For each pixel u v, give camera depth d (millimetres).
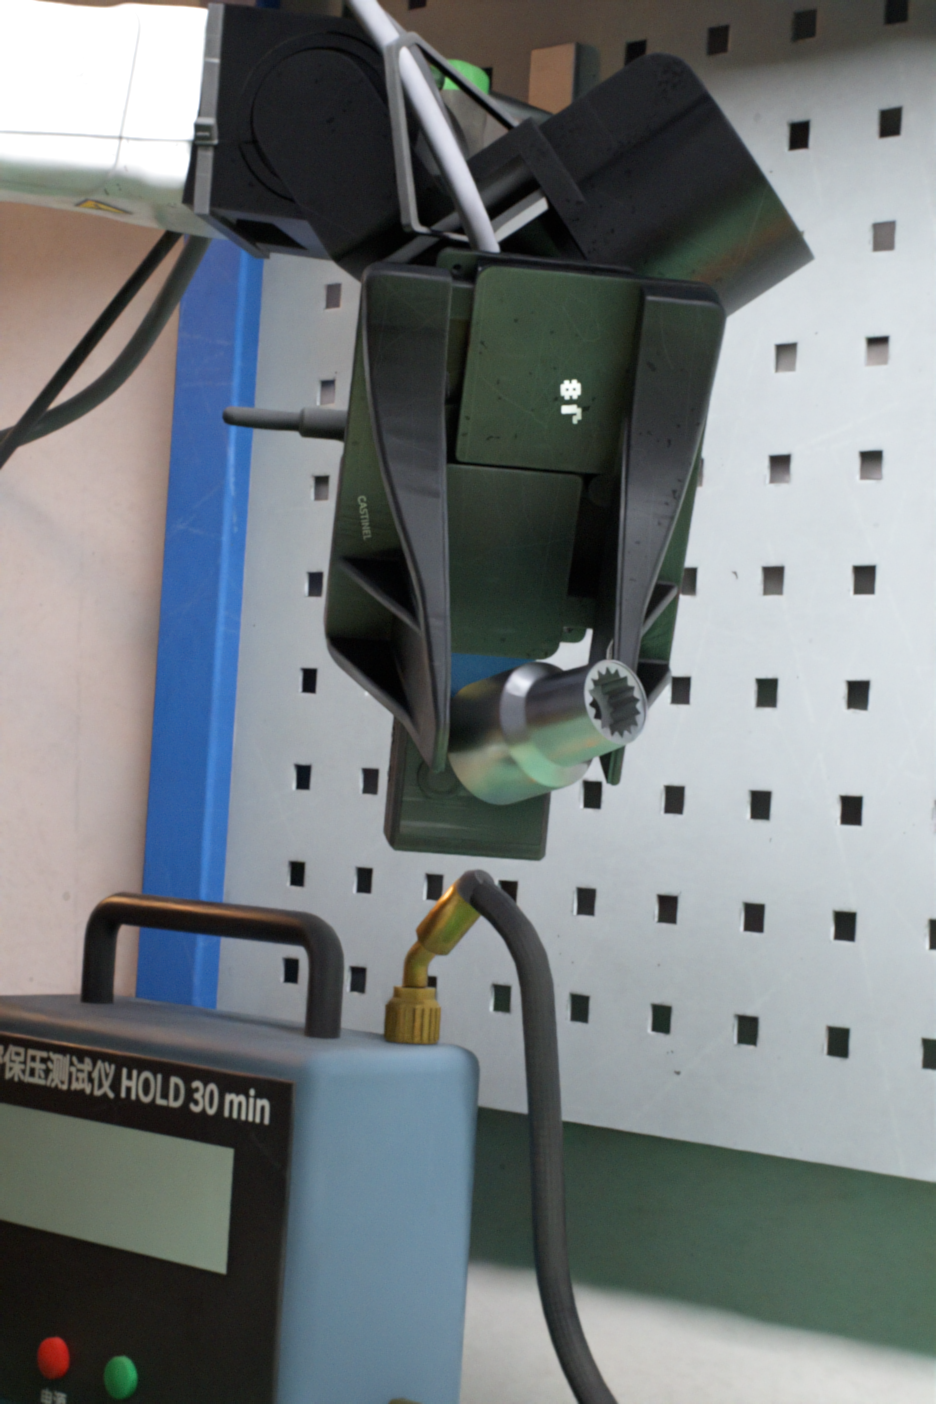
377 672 714
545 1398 1079
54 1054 999
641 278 712
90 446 1305
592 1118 1022
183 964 1163
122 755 1275
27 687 1326
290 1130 914
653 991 1006
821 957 957
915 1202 970
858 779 951
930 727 933
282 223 810
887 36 962
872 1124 938
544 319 712
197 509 1175
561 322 712
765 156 995
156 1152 958
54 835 1305
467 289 714
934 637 934
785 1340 1004
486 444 723
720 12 1013
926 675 935
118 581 1285
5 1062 1018
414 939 1089
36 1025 1010
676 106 794
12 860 1325
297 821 1138
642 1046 1008
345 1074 920
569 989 1033
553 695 659
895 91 958
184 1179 947
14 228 1355
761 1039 972
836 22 977
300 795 1138
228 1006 1159
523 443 724
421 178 786
